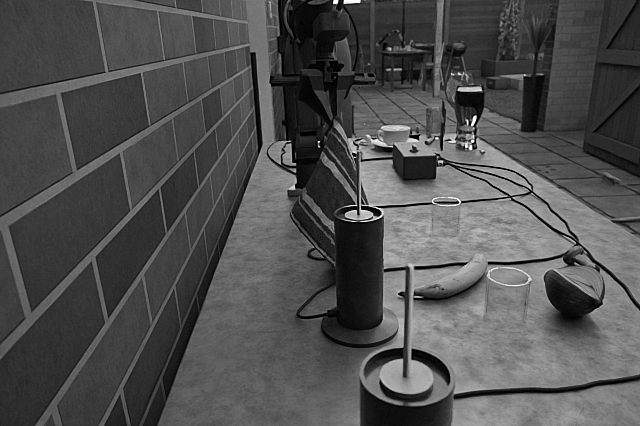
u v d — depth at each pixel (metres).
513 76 10.192
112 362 0.497
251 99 1.821
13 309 0.339
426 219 1.007
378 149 1.608
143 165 0.615
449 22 11.742
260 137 1.869
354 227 0.575
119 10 0.557
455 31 11.813
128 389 0.535
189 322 0.803
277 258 0.857
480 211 1.040
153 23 0.680
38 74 0.383
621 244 0.863
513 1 11.628
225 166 1.204
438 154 1.386
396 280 0.767
